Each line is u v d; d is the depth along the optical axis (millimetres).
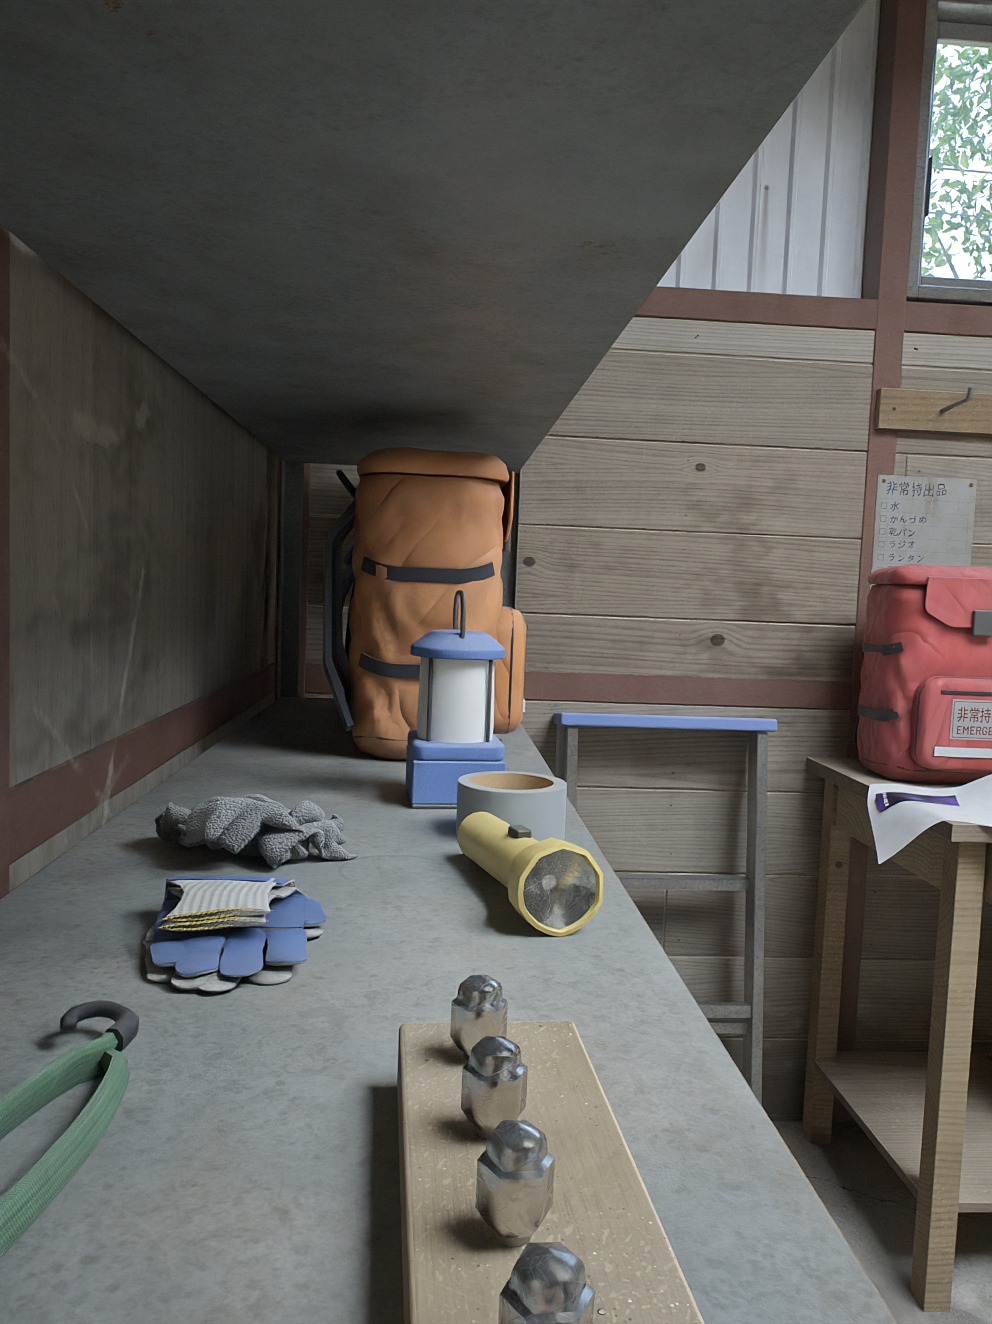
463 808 869
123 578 995
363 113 466
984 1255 1702
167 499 1147
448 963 585
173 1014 503
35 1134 391
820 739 2050
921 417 1986
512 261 668
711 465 1989
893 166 1962
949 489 2020
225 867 761
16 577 740
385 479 1205
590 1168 332
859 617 2031
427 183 544
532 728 2008
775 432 1992
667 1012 528
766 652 2028
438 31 394
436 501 1203
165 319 855
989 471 2030
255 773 1134
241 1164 376
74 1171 358
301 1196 358
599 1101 375
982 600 1725
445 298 760
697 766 2037
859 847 2071
